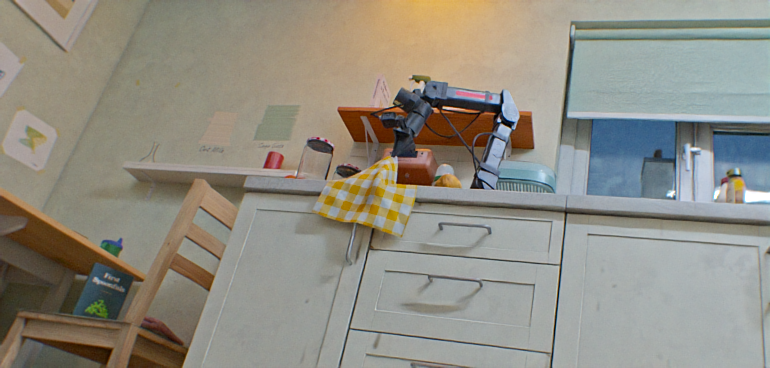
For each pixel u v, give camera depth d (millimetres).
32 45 2534
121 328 1729
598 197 1484
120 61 2987
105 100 2879
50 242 2054
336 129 2525
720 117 2260
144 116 2779
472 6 2697
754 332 1294
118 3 2959
